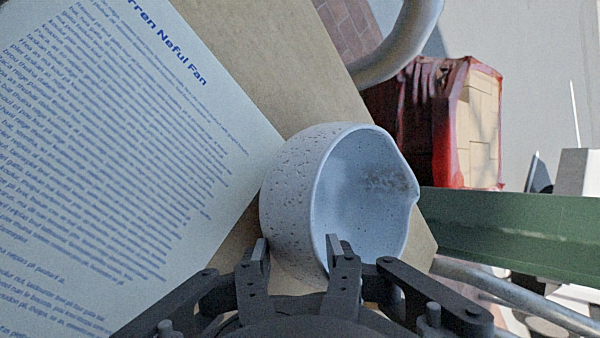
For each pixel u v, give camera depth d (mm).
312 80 274
